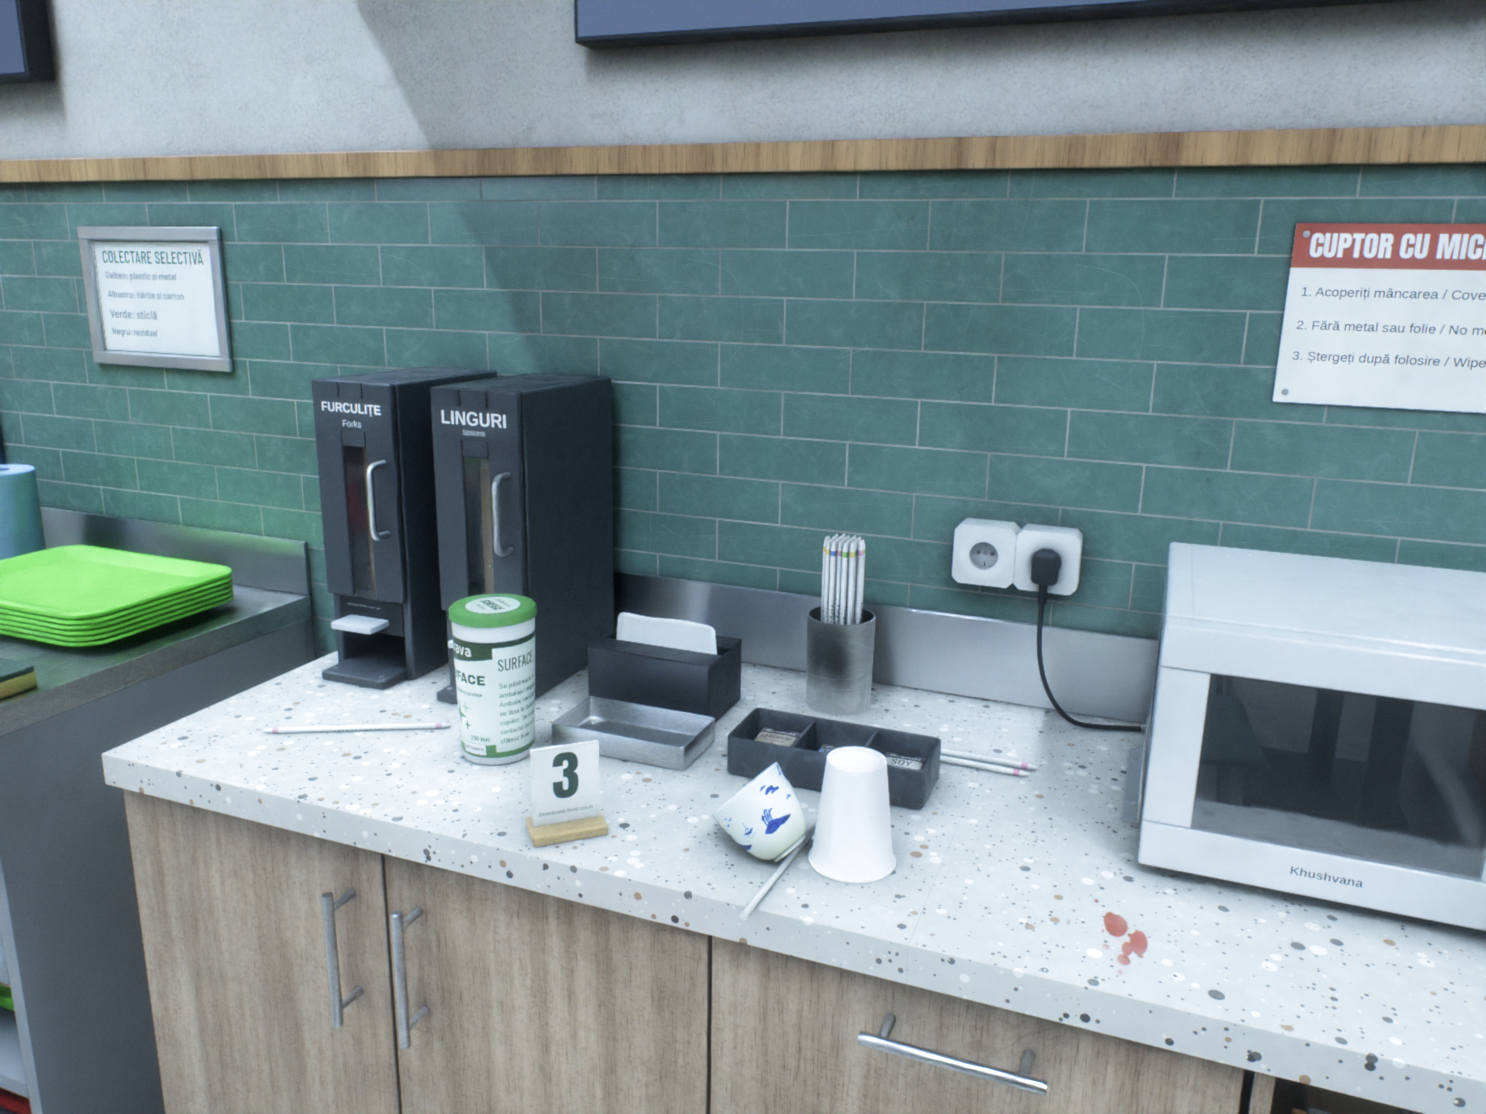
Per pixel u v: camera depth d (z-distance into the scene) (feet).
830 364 5.015
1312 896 3.412
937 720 4.832
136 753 4.352
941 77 4.592
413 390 4.941
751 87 4.891
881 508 5.078
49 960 5.123
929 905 3.412
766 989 3.505
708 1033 3.645
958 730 4.730
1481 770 3.183
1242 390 4.416
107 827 5.341
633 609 5.656
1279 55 4.138
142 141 6.218
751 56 4.861
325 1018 4.300
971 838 3.824
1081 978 3.071
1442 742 3.204
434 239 5.634
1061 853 3.736
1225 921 3.359
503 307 5.574
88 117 6.323
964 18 4.359
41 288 6.728
